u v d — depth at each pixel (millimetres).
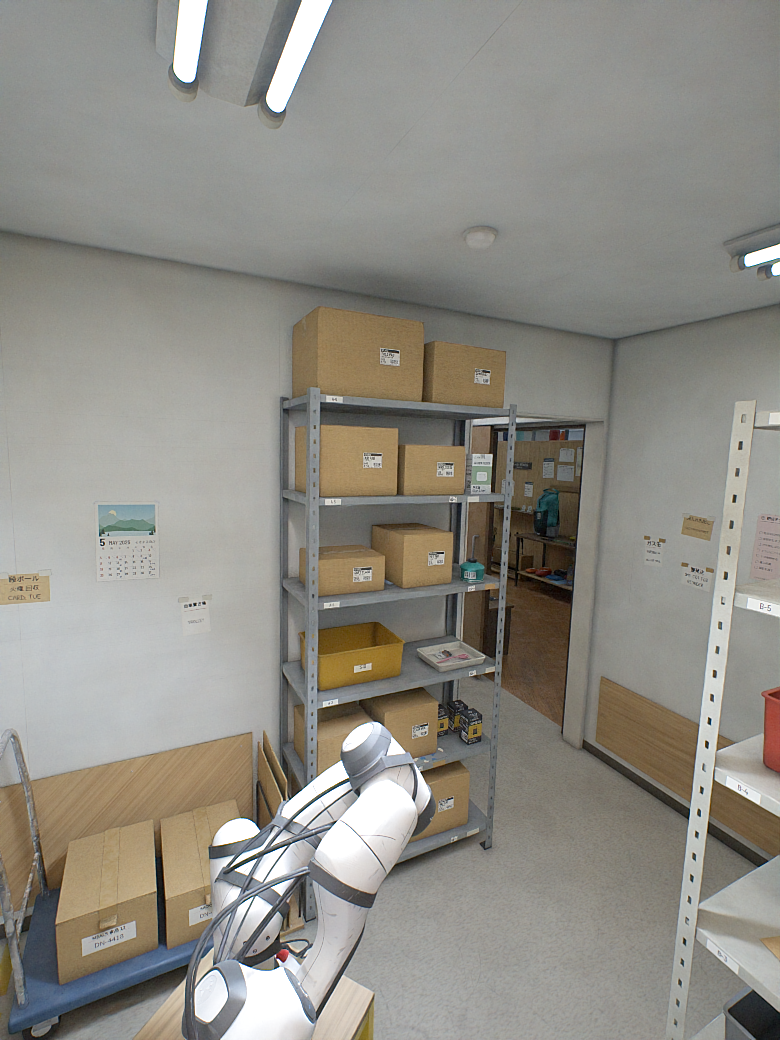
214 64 816
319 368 1746
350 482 1867
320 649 2199
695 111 975
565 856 2315
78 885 1661
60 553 1794
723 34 797
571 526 6825
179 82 828
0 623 1740
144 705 1983
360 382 1816
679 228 1469
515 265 1790
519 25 790
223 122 1046
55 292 1695
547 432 13581
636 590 2802
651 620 2726
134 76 922
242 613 2112
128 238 1646
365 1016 1032
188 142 1118
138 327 1816
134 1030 1581
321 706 1875
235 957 719
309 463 1737
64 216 1499
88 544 1829
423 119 1019
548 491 6861
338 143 1107
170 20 774
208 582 2035
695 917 1049
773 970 965
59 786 1875
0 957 1793
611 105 964
